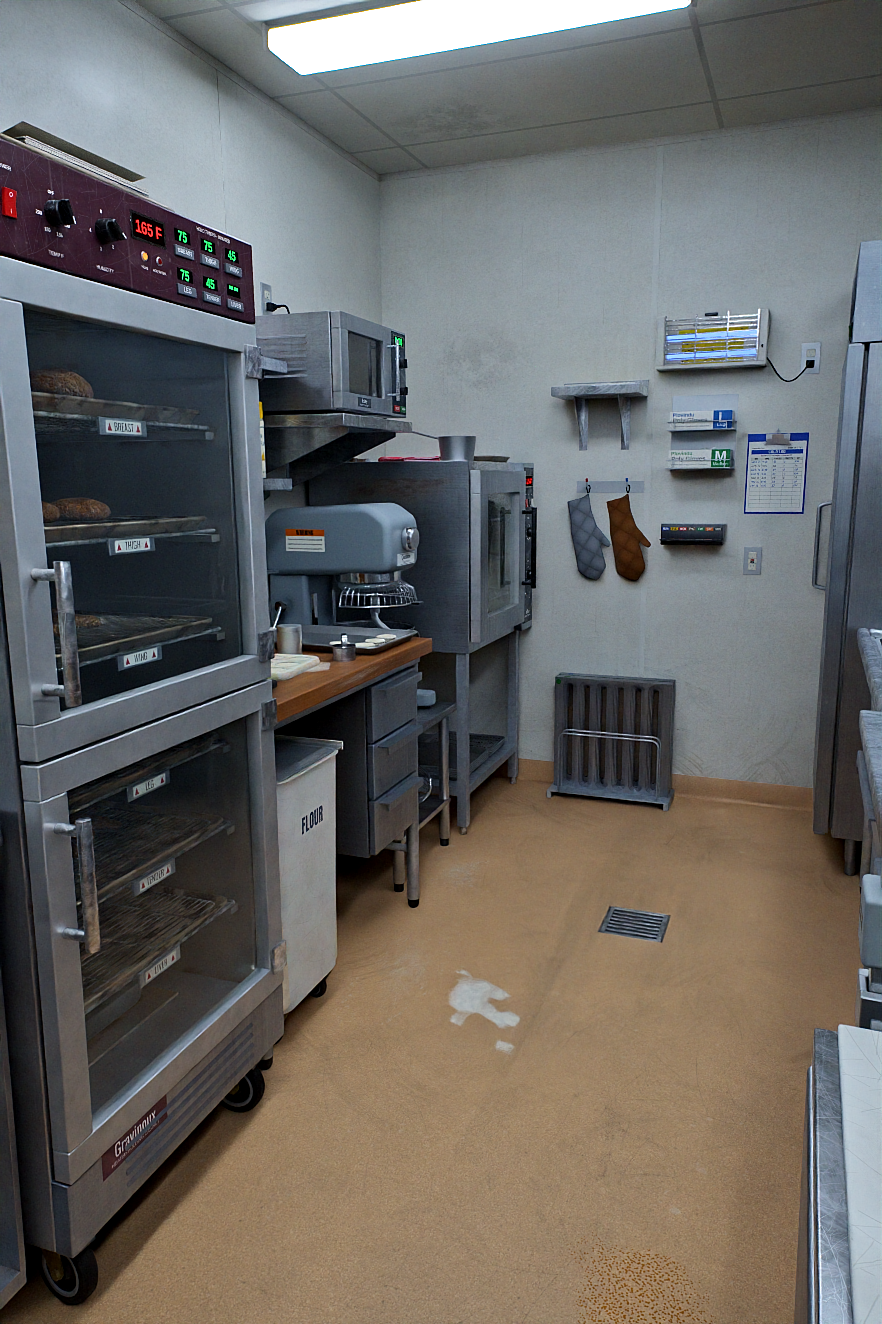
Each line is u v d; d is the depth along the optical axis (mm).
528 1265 1740
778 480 3860
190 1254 1773
